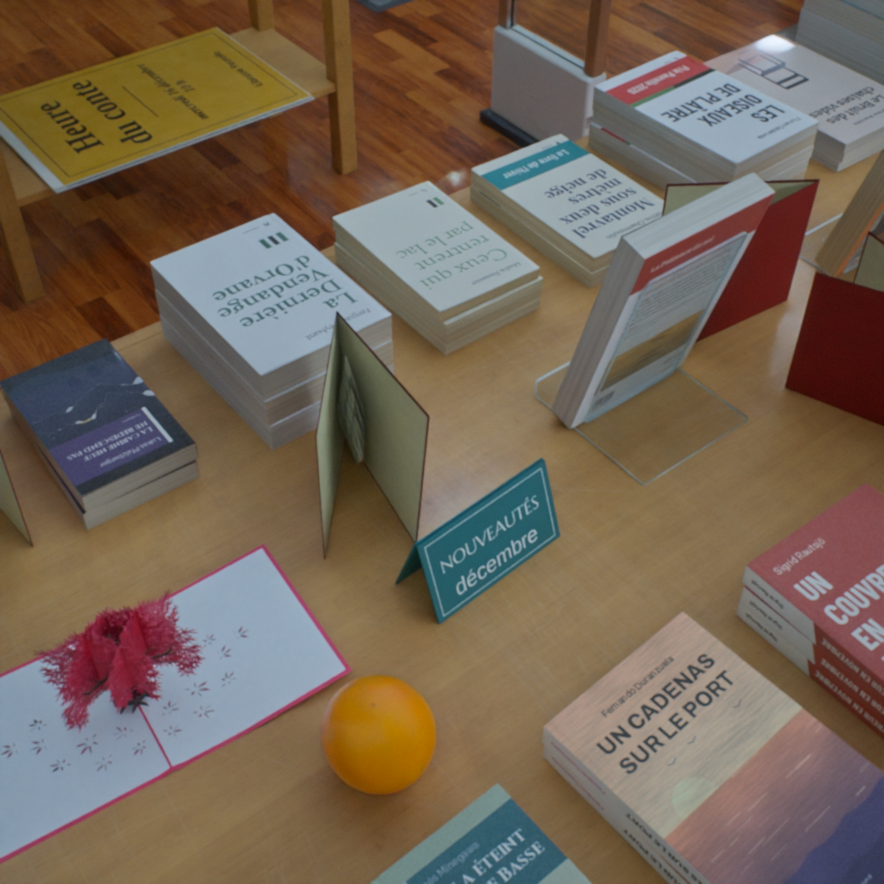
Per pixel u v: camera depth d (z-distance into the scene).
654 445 1.095
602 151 1.451
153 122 2.556
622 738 0.828
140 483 1.024
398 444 0.976
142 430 1.047
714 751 0.821
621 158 1.430
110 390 1.084
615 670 0.867
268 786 0.848
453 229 1.241
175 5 3.515
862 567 0.914
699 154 1.324
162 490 1.045
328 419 0.967
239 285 1.115
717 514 1.034
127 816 0.831
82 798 0.840
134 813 0.833
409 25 3.428
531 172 1.351
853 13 1.546
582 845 0.817
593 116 1.439
